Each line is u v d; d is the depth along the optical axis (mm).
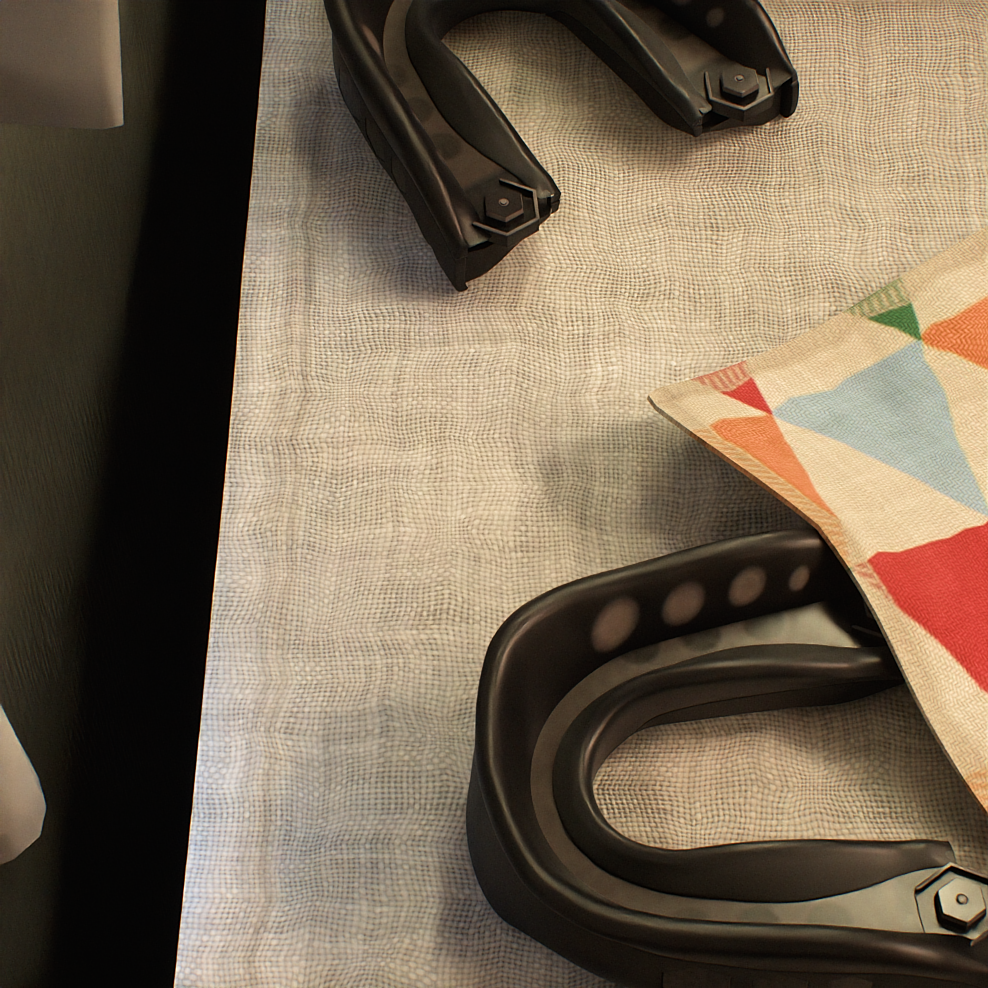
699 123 393
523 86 410
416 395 374
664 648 336
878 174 398
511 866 311
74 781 575
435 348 379
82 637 585
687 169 399
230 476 365
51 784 547
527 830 311
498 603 353
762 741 340
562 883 304
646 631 335
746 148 402
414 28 399
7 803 292
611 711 328
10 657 504
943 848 319
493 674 321
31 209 524
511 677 323
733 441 352
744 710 337
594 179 398
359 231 392
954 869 317
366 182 398
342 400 373
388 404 373
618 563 356
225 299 852
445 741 340
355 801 335
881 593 335
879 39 415
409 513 362
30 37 355
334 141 403
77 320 577
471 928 324
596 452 368
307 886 328
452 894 327
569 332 380
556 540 359
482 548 358
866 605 337
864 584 335
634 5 406
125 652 646
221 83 840
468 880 328
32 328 526
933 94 408
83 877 587
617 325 381
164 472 713
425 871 329
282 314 383
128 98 649
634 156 401
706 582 334
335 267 388
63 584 561
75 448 575
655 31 402
